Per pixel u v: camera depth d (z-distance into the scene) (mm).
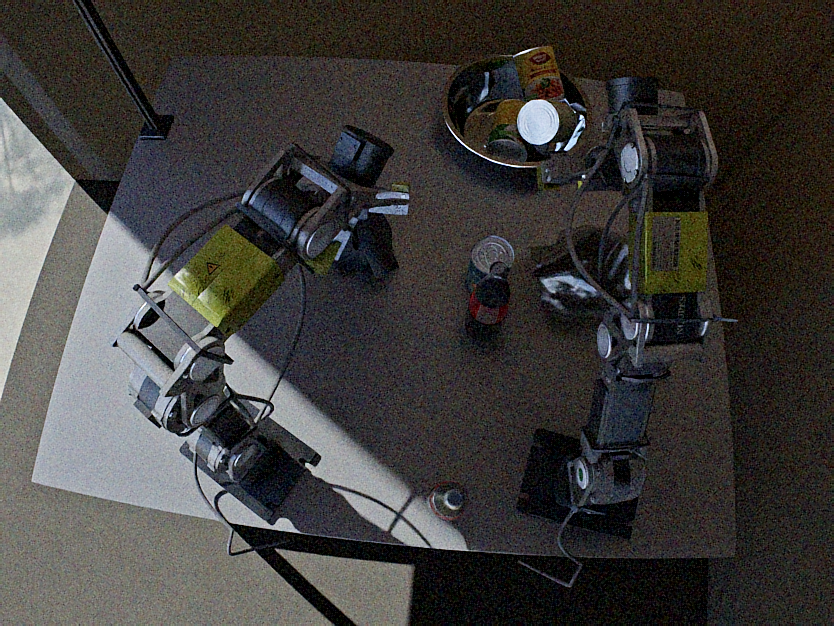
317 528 747
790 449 1102
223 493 764
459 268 903
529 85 927
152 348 473
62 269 1740
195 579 1377
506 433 800
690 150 445
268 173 481
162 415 457
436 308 876
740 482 1293
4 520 1413
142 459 780
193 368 423
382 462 784
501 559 1406
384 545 1422
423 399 819
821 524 945
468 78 985
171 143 1007
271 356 845
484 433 800
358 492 767
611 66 1190
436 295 884
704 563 1385
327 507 758
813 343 1065
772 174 1266
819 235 1066
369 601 1364
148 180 974
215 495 762
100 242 924
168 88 1065
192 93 1057
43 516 1425
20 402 1558
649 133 508
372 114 1028
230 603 1355
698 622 1321
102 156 1721
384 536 743
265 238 470
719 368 835
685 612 1334
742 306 1391
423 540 741
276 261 462
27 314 1675
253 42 1225
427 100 1042
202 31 1194
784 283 1197
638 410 597
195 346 418
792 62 1065
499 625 1338
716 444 788
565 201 954
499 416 809
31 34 1186
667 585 1366
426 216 941
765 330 1267
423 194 958
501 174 975
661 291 474
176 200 956
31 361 1611
